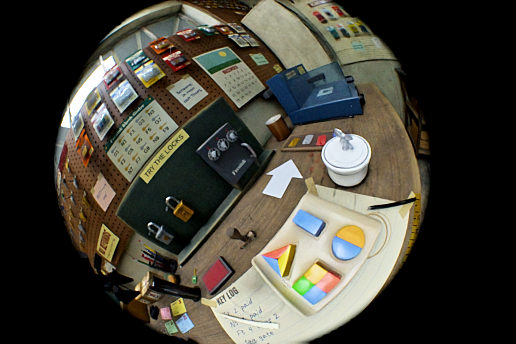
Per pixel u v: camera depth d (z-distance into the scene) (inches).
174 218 12.31
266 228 9.29
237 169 13.59
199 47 12.84
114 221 8.41
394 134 3.99
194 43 12.08
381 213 3.16
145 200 10.32
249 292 5.08
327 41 17.78
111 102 7.15
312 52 15.78
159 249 12.95
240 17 15.10
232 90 17.35
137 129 10.61
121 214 8.19
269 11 9.13
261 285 5.25
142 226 9.82
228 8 11.85
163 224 11.47
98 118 5.84
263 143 22.70
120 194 9.59
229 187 16.22
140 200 9.94
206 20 12.91
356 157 5.06
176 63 11.16
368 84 10.13
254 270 6.63
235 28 14.48
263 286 5.11
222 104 14.69
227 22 13.81
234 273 7.18
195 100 14.55
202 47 13.12
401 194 2.11
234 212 13.67
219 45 14.67
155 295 5.38
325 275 2.89
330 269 3.34
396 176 3.04
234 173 13.43
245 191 15.08
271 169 15.24
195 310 4.19
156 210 11.06
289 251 5.37
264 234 8.93
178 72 12.30
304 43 14.70
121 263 7.32
